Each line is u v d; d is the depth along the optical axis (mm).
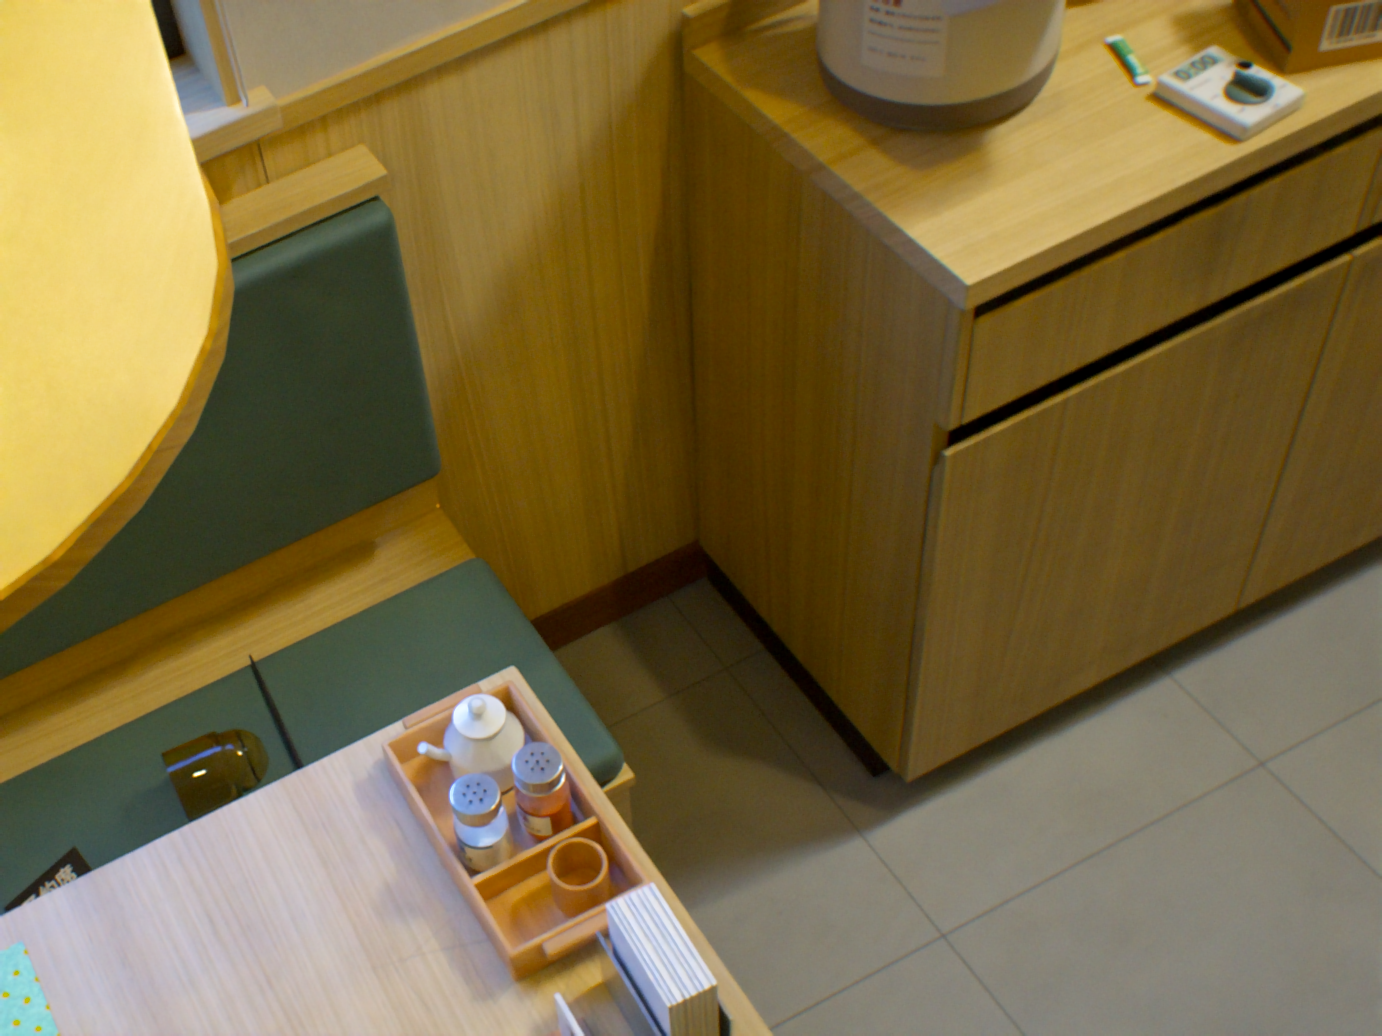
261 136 1609
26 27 394
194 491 1789
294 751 1799
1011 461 1704
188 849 1426
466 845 1330
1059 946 1995
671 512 2300
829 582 2017
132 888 1411
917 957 2016
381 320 1743
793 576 2107
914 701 1950
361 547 2051
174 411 489
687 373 2129
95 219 435
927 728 2000
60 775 1840
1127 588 1982
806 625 2136
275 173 1679
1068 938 2000
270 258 1649
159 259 471
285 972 1339
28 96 400
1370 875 1985
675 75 1810
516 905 1335
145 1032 1327
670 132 1859
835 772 2190
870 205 1575
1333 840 2020
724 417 2091
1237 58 1582
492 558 2205
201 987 1343
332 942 1349
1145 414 1752
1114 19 1680
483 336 1941
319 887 1382
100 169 433
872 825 2134
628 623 2394
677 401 2156
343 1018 1306
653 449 2198
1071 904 2025
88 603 1830
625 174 1872
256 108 1589
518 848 1366
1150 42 1649
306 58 1611
